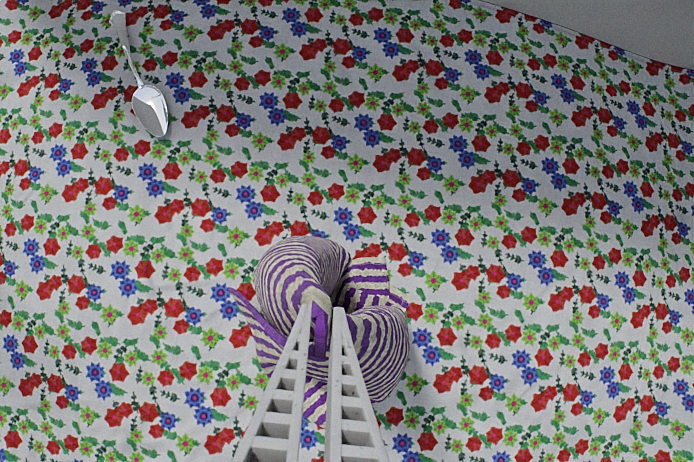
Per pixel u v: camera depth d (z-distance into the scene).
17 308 0.516
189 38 0.571
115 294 0.524
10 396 0.501
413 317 0.536
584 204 0.564
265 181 0.550
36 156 0.542
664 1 0.502
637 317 0.548
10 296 0.517
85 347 0.515
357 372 0.148
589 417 0.528
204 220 0.541
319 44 0.577
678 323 0.549
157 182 0.544
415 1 0.592
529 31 0.594
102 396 0.508
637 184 0.572
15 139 0.544
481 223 0.555
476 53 0.585
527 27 0.595
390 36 0.583
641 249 0.560
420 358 0.530
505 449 0.520
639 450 0.525
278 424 0.129
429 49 0.583
